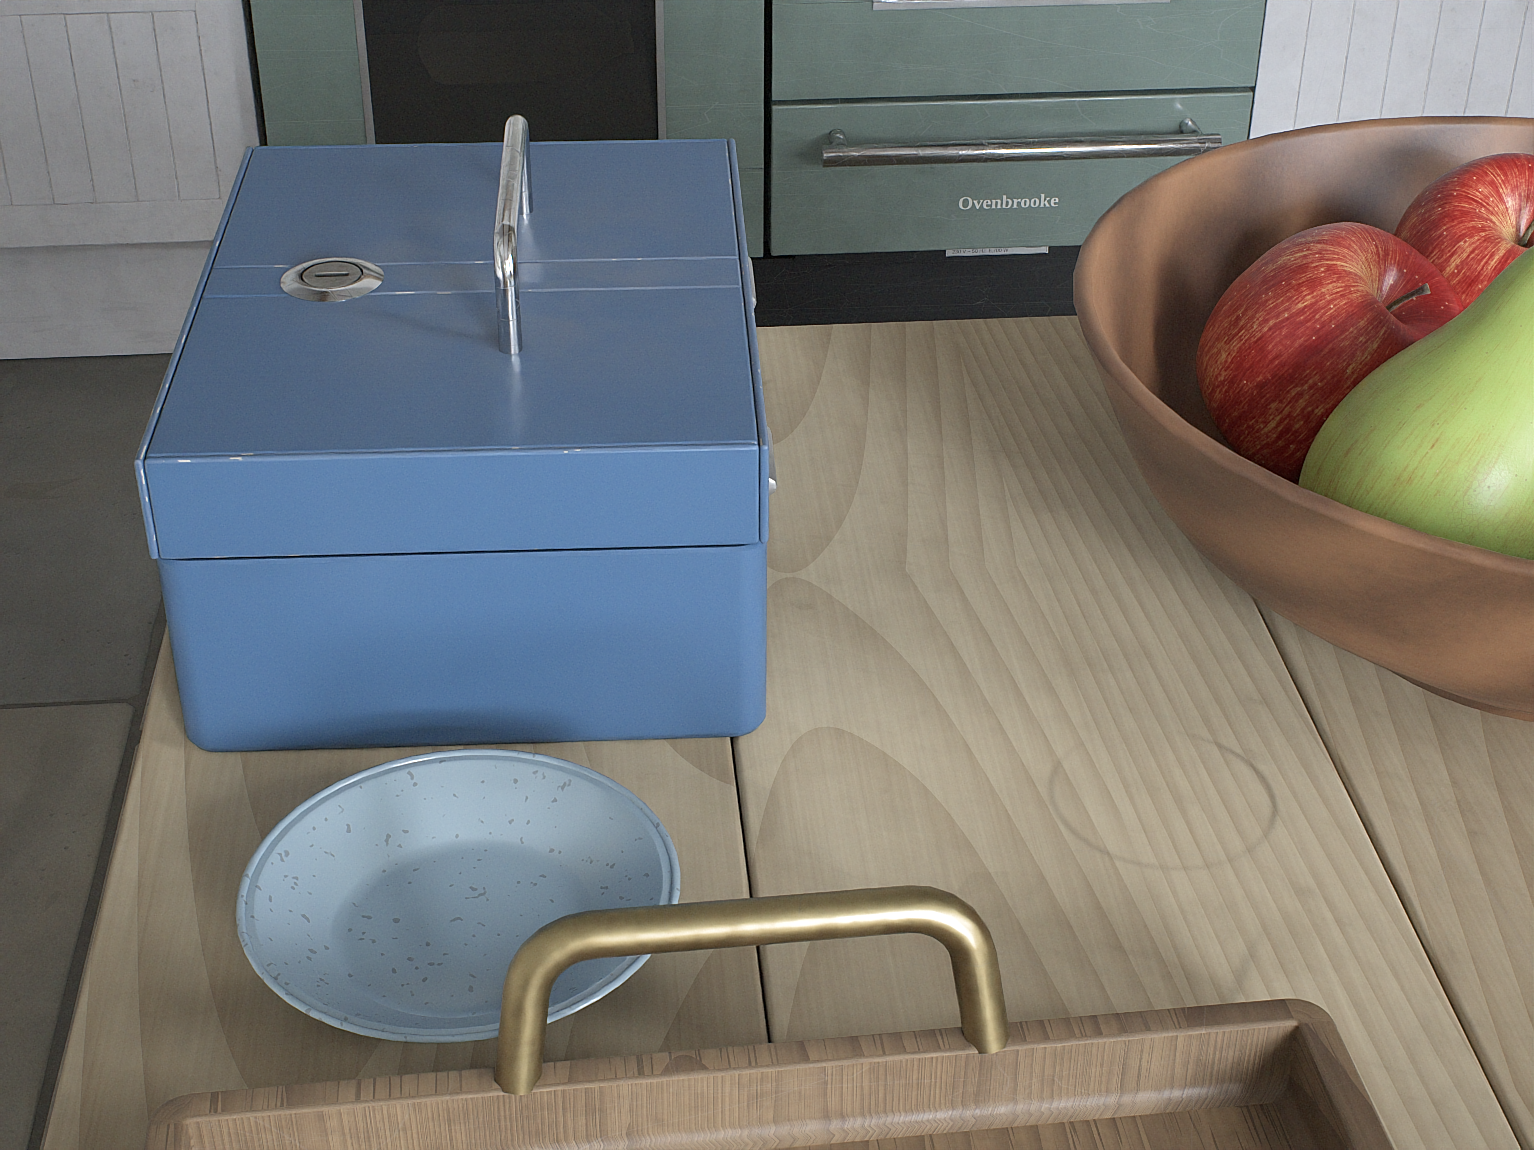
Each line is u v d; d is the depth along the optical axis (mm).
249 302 623
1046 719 616
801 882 559
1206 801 587
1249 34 2248
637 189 689
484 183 693
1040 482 723
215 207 2287
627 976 504
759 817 581
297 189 688
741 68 2220
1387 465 566
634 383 584
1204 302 699
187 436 560
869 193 2305
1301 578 554
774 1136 480
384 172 699
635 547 574
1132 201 672
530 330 609
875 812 582
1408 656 551
